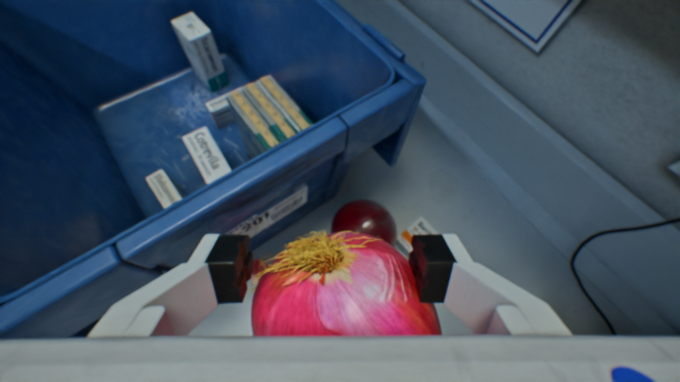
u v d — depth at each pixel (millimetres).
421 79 222
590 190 345
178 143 428
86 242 240
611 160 331
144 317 70
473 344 57
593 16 282
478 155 448
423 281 96
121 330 67
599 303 361
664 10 244
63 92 397
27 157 243
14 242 181
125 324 68
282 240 377
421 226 371
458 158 444
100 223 275
